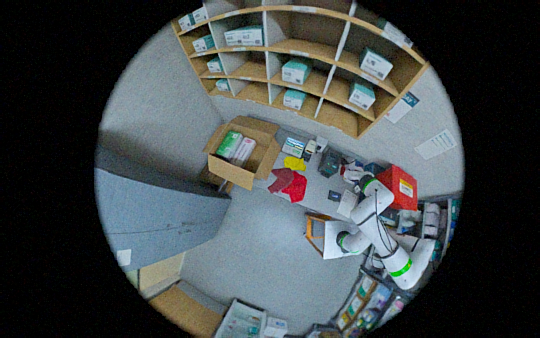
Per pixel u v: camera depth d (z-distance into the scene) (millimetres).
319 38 284
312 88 365
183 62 494
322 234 1256
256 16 238
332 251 759
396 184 559
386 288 646
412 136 431
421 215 839
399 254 255
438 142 303
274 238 1526
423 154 451
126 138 360
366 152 816
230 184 1728
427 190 659
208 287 1187
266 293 1219
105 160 173
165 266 1206
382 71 187
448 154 277
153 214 448
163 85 466
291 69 322
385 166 819
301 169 896
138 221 338
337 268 1340
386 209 715
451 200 379
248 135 905
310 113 496
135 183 314
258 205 1677
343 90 373
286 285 1274
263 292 1225
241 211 1645
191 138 987
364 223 400
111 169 189
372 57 171
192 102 802
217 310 905
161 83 442
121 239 208
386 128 524
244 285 1258
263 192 1739
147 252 379
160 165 725
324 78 398
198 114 939
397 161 680
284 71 339
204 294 1114
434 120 252
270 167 830
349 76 390
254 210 1653
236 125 817
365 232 394
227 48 271
